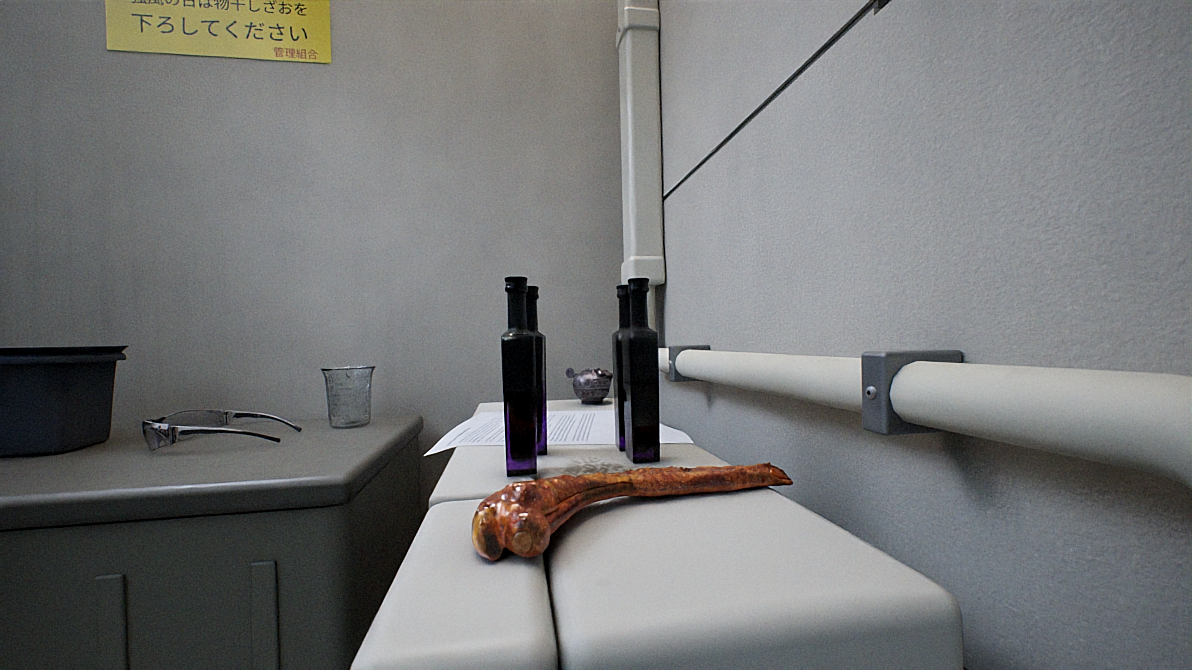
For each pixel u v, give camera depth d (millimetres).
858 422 365
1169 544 193
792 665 174
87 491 439
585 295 920
